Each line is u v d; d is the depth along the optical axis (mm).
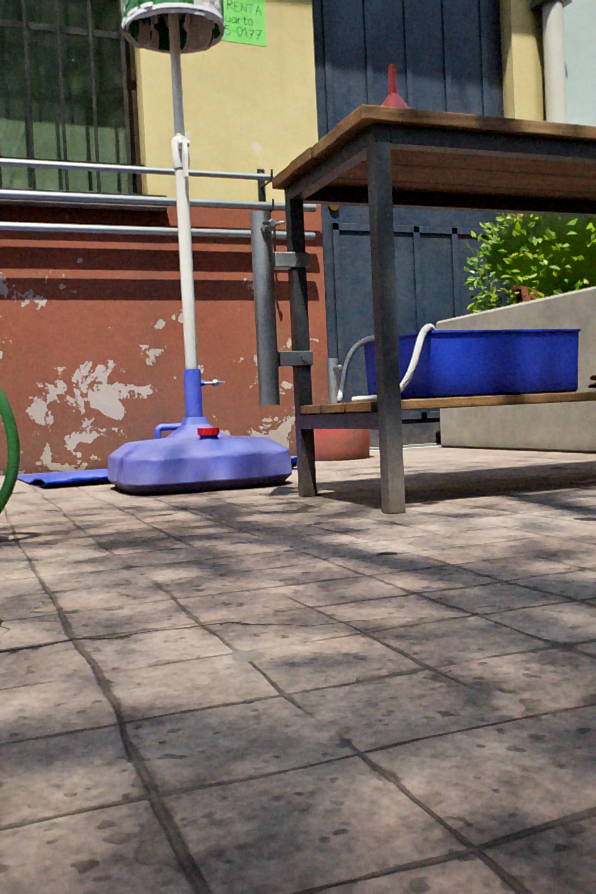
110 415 3174
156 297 3226
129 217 3184
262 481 2039
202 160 3279
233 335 3338
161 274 3231
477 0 3795
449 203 1878
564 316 2793
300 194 1707
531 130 1483
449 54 3740
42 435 3088
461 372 1546
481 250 3828
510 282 3345
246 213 3347
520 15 3783
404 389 1610
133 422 3205
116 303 3173
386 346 1406
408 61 3669
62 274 3101
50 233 3084
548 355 1616
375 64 3622
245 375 3359
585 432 2732
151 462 1946
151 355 3224
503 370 1580
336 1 3552
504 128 1464
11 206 3034
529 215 3177
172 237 3244
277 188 1768
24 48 3064
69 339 3115
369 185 1413
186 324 2156
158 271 3227
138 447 2023
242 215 3341
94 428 3154
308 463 1771
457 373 1543
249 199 3350
